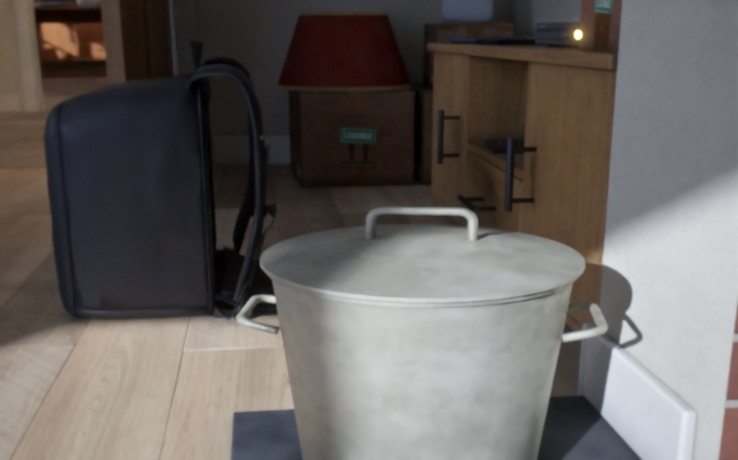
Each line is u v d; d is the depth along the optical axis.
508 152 1.391
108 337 1.365
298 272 0.779
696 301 0.846
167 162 1.370
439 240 0.829
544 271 0.777
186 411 1.098
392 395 0.759
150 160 1.368
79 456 0.982
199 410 1.101
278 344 1.333
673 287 0.892
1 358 1.279
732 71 0.766
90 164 1.361
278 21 3.025
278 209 2.349
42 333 1.383
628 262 0.999
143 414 1.089
